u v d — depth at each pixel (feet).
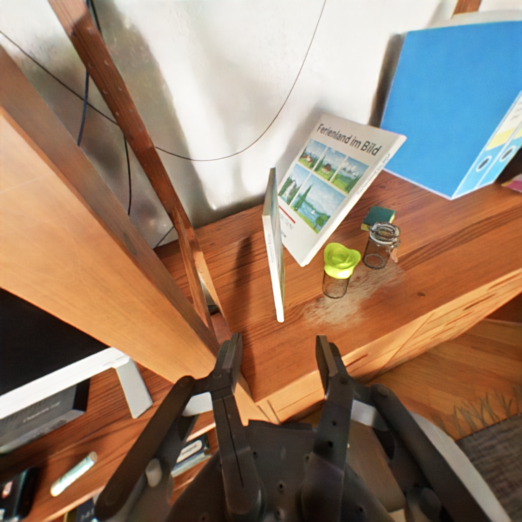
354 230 1.850
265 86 1.928
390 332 1.254
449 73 1.630
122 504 0.265
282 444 0.312
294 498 0.261
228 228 2.147
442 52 1.627
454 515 0.246
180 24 1.517
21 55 1.375
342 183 1.467
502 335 3.012
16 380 1.024
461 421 2.510
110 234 0.283
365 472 1.666
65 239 0.266
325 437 0.300
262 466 0.290
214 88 1.801
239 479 0.257
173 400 0.382
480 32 1.436
